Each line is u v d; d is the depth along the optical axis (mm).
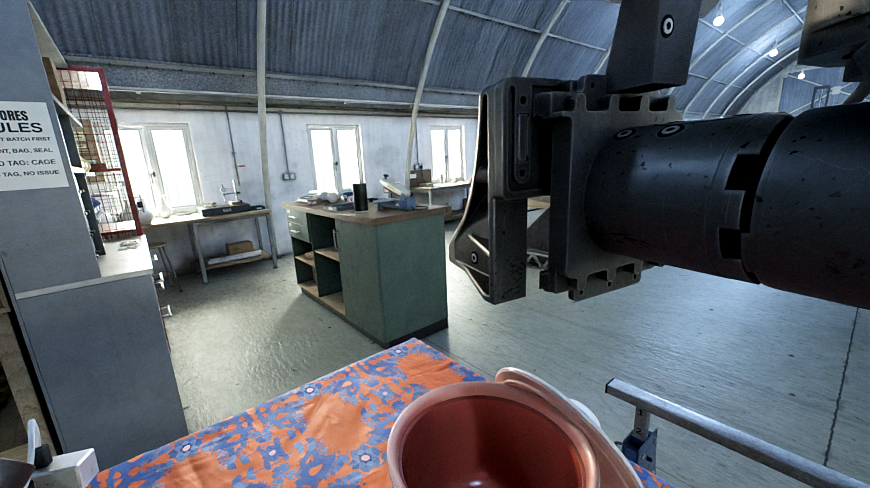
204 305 3560
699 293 3142
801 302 2857
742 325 2558
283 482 505
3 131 1238
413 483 409
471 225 213
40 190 1314
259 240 5099
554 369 2176
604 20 7130
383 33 4901
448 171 7306
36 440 303
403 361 790
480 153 170
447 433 453
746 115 118
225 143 4736
